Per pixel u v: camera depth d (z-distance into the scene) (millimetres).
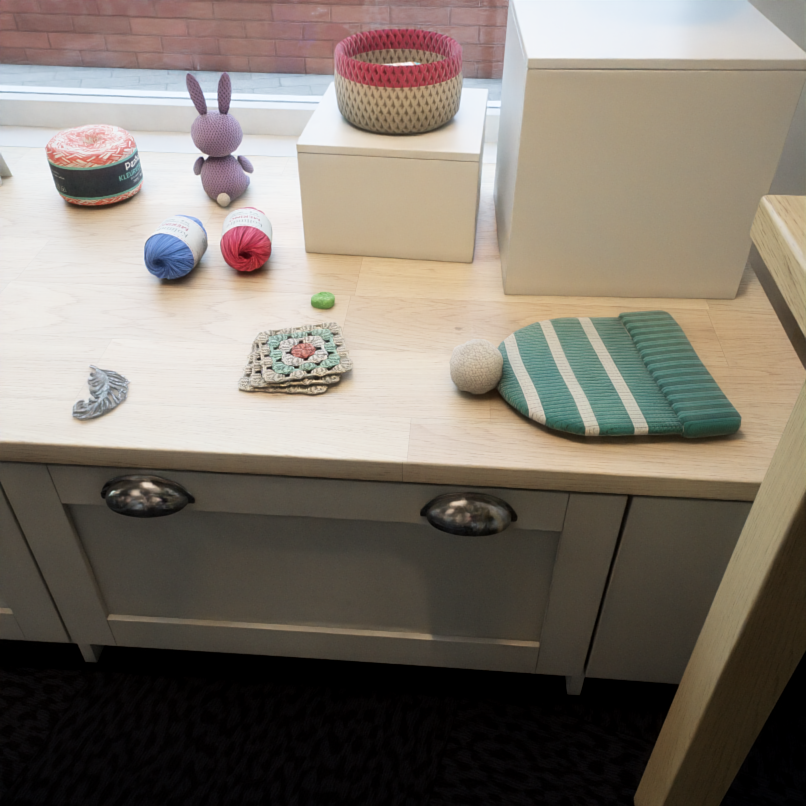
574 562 895
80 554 953
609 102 891
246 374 925
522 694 1104
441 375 923
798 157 1339
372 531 900
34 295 1054
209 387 906
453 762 1032
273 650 1054
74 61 3152
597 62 865
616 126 908
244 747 1047
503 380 882
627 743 1052
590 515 845
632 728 1068
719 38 913
